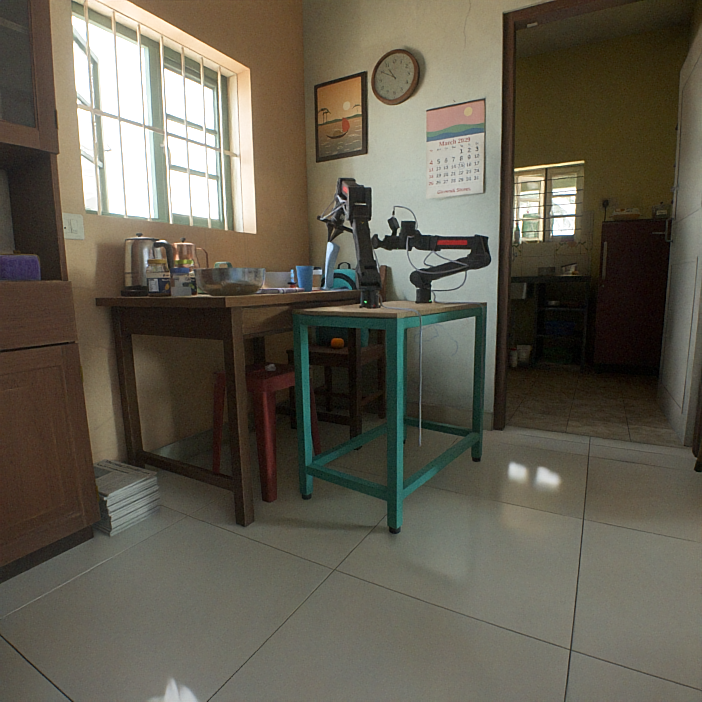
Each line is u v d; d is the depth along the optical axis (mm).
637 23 3383
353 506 1538
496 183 2104
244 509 1399
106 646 924
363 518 1457
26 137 1071
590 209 3919
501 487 1656
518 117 4095
